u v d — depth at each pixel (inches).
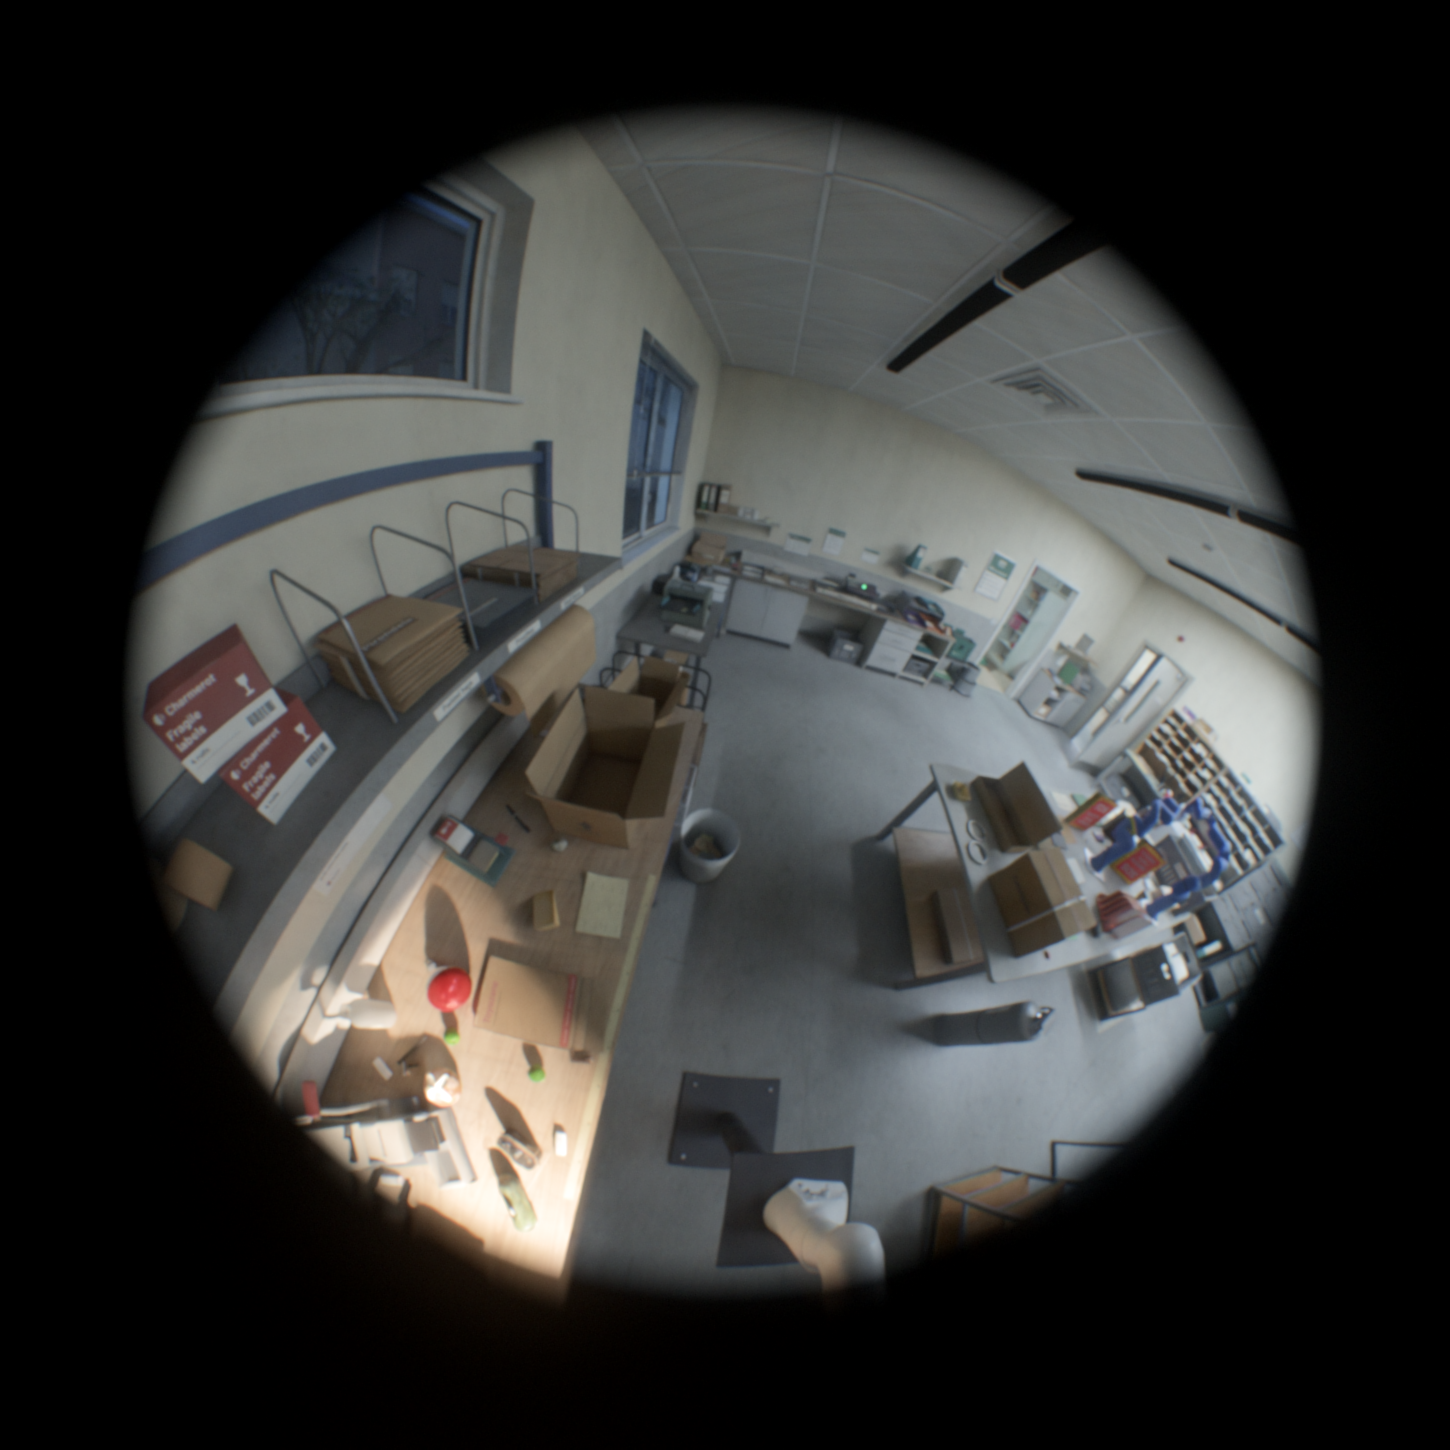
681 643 85.09
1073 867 45.93
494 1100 13.03
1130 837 38.56
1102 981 41.50
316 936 12.60
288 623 10.89
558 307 21.53
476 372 20.79
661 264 31.67
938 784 60.92
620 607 82.19
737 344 74.02
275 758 7.90
